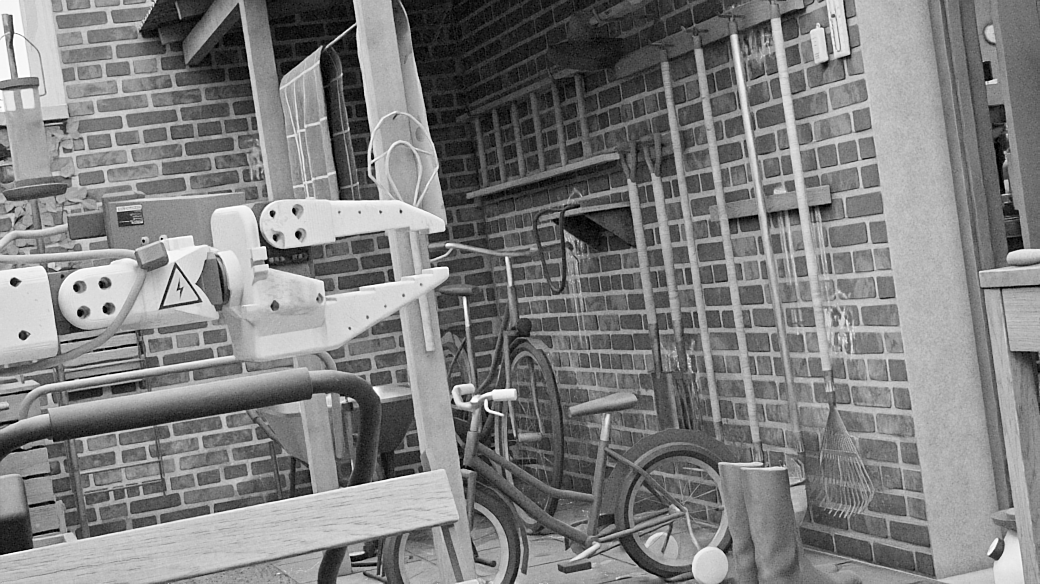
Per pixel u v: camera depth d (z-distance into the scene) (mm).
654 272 6211
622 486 5129
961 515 4703
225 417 7675
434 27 7977
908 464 4730
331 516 1479
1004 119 9335
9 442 1599
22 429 1598
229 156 7692
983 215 4656
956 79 4645
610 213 6312
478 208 8022
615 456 5105
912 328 4667
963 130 4649
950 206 4706
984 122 4677
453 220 7990
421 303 4515
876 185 4663
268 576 6397
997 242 4684
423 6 7959
